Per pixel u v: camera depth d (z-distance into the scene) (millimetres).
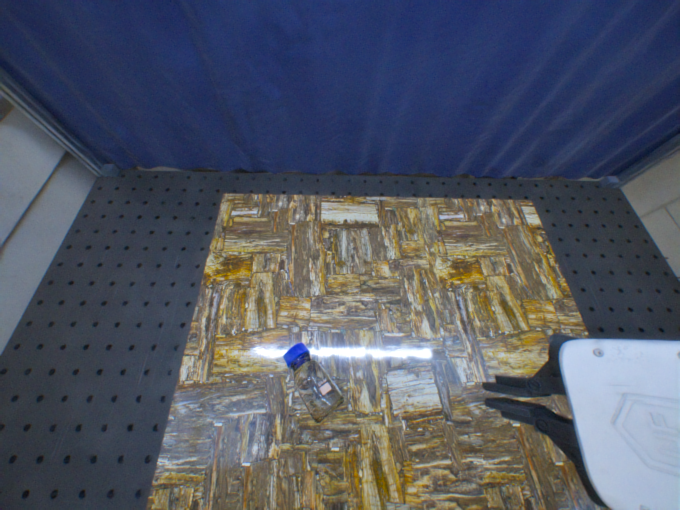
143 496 440
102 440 473
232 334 562
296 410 501
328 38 463
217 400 505
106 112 602
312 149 693
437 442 485
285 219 699
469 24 443
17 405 494
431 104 578
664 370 138
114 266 626
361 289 616
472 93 561
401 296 611
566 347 178
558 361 195
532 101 569
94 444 470
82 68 519
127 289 602
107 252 642
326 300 601
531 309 605
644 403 141
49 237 774
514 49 479
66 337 551
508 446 485
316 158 720
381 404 510
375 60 491
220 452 469
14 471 450
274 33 459
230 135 667
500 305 608
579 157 731
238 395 510
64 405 496
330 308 593
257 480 453
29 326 559
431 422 499
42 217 753
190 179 754
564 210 742
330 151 707
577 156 727
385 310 595
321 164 744
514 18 440
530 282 636
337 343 559
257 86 538
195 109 589
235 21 440
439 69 513
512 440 489
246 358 541
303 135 655
